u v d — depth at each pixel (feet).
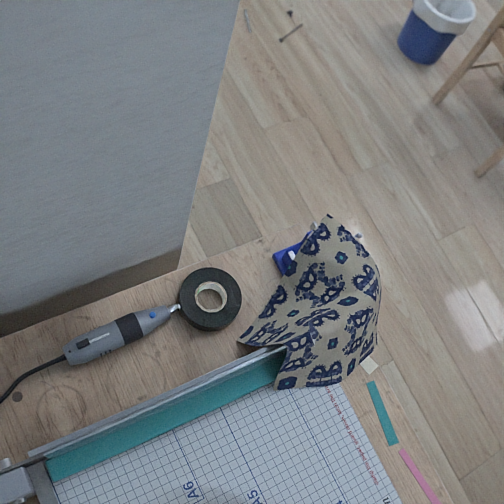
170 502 1.898
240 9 6.946
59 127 1.464
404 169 6.355
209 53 1.496
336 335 2.117
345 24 7.254
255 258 2.573
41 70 1.246
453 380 5.335
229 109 6.180
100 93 1.426
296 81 6.586
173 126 1.734
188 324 2.370
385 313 5.495
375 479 2.084
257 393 2.139
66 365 2.183
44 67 1.242
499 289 5.927
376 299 2.312
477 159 6.700
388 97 6.813
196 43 1.433
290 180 5.937
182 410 1.993
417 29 6.809
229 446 2.029
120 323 2.199
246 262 2.554
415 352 5.380
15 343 2.173
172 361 2.287
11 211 1.700
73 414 2.108
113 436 1.901
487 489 4.916
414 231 6.004
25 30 1.117
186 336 2.346
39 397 2.105
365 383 2.423
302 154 6.122
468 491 4.872
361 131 6.461
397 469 2.283
